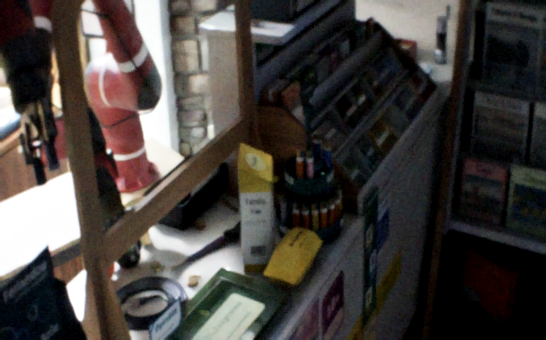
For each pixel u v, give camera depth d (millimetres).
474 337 2725
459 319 2815
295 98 2169
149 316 1794
